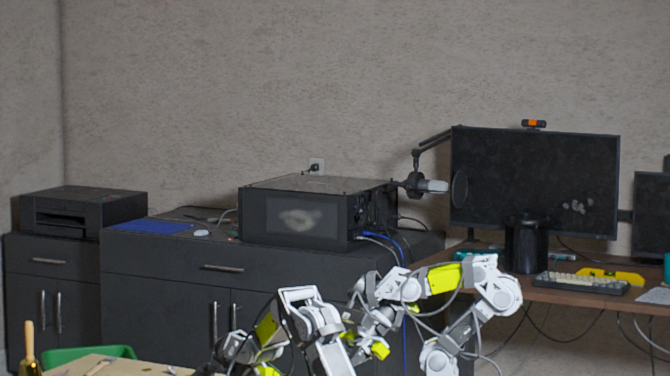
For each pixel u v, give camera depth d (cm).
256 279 494.8
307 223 487.2
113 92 592.0
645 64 482.3
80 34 595.9
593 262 477.3
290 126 553.1
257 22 553.6
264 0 550.6
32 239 563.6
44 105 595.0
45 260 556.2
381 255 478.1
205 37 566.2
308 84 546.6
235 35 559.3
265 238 496.6
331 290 480.8
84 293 554.7
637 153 488.1
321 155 548.3
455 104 518.2
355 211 485.9
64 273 558.1
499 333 522.9
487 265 284.9
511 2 502.2
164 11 573.8
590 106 493.7
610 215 457.1
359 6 531.2
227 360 276.3
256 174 563.9
